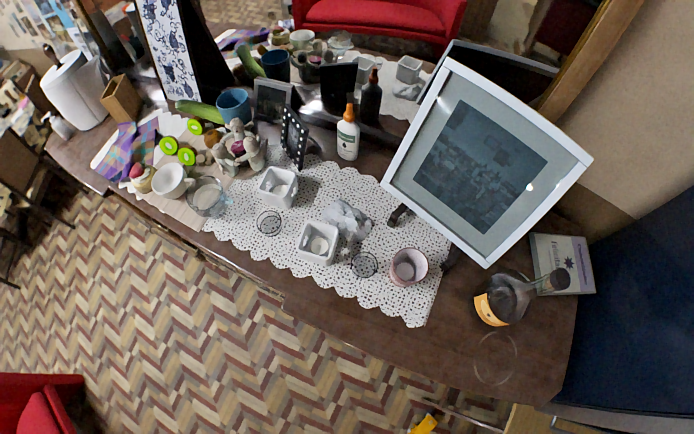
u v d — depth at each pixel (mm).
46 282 1309
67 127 684
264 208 600
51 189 1505
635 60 255
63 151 681
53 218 1314
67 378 944
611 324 432
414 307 518
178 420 1073
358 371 1258
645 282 379
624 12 186
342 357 1288
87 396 1033
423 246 574
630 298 407
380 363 1278
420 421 1143
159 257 1468
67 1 580
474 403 1176
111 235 1510
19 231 1362
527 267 557
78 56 540
